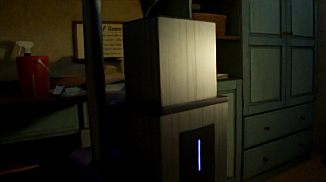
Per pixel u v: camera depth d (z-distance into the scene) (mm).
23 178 1573
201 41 712
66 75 1690
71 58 1696
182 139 657
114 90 1387
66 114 1239
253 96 1960
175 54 652
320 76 2629
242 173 1993
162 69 628
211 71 750
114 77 1833
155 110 604
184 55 673
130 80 710
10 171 1301
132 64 695
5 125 1095
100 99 718
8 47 1488
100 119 723
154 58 625
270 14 1987
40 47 1586
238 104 1875
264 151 2094
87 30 689
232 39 1850
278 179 2184
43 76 1309
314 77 2406
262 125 2046
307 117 2403
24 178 1576
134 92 702
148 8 1866
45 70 1319
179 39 657
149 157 646
